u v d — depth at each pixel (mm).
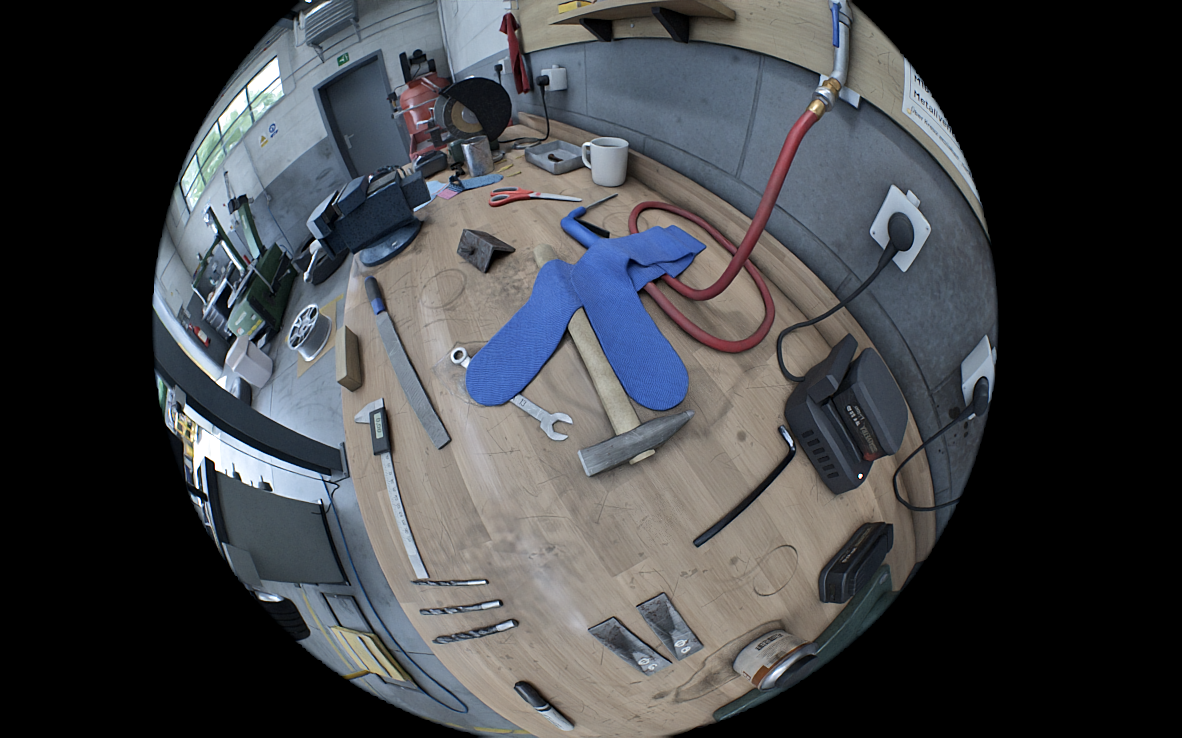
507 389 277
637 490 217
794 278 310
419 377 295
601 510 208
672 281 344
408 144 2393
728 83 250
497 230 455
